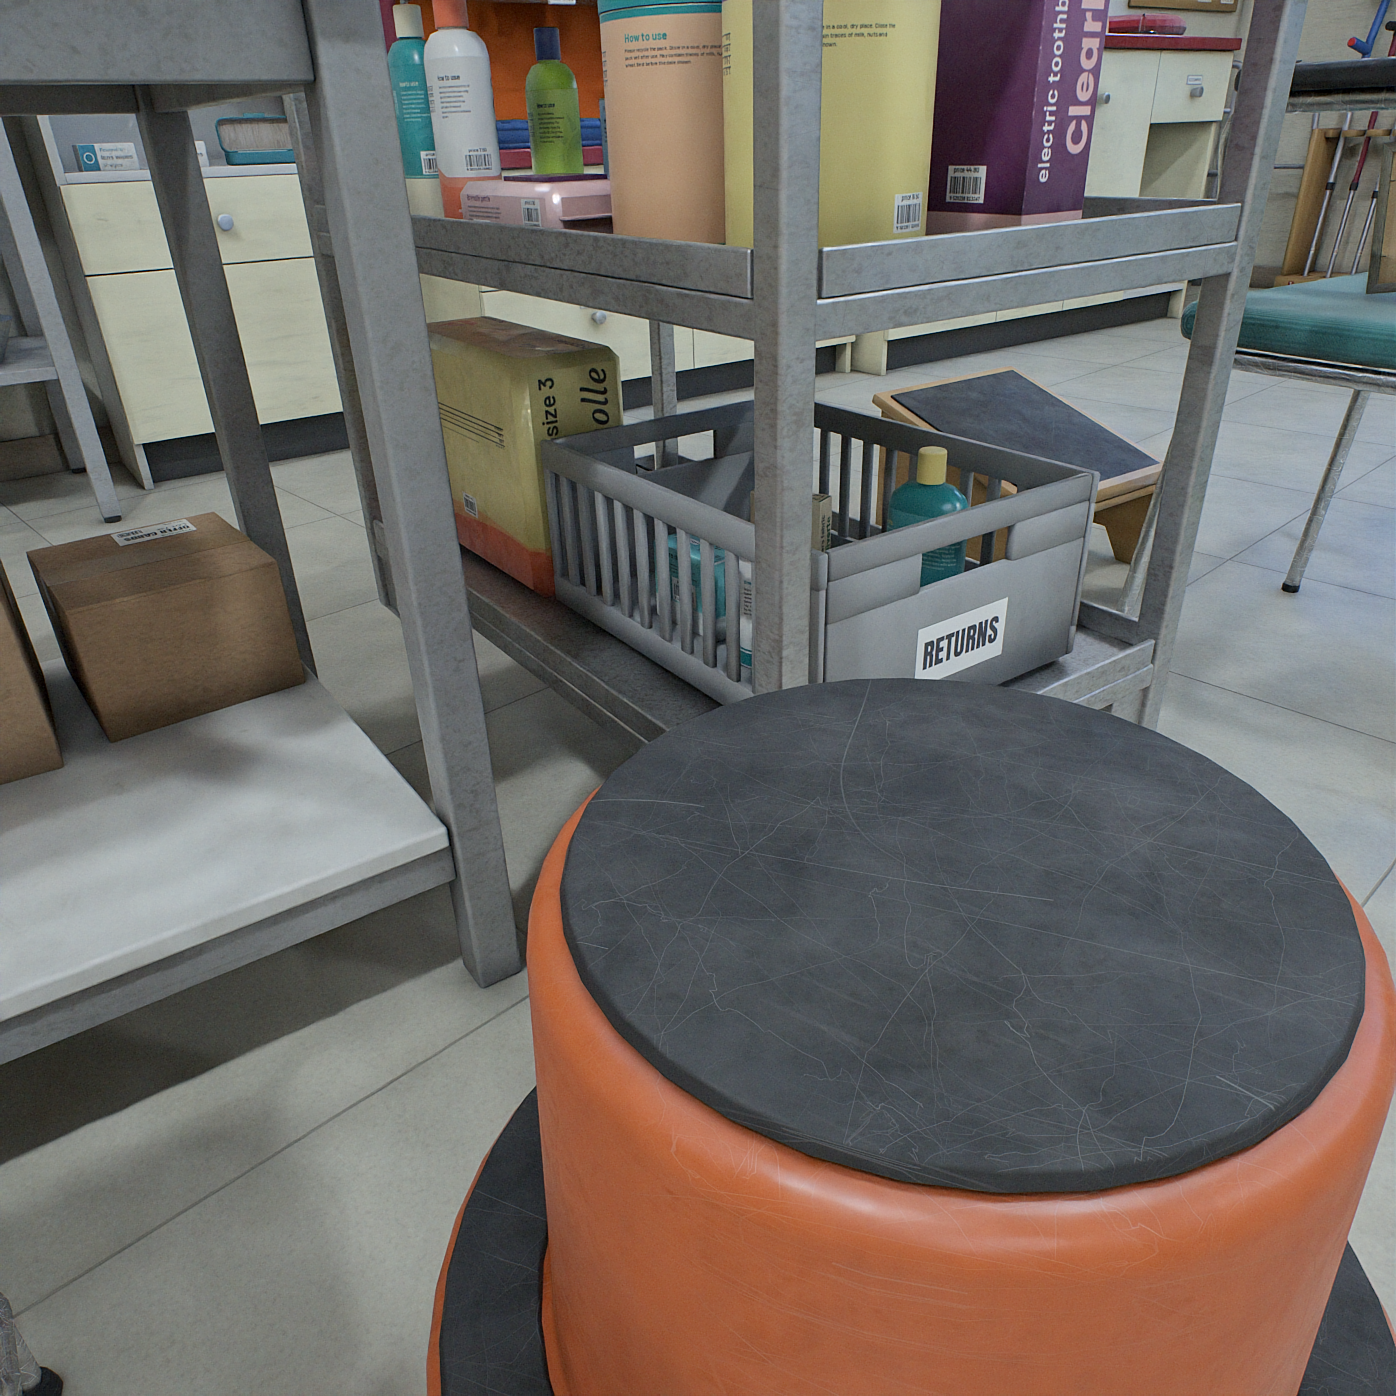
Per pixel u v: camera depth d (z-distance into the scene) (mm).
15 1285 672
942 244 587
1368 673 1351
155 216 2054
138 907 737
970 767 397
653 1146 273
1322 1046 273
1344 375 1054
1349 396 2672
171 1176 740
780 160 507
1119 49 3095
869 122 586
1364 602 1547
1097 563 1714
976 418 1639
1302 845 349
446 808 809
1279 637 1452
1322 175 3968
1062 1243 241
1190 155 3590
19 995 669
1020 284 636
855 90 577
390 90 593
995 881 337
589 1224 320
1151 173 3718
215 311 1041
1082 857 346
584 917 327
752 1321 274
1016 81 668
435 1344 435
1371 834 1050
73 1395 611
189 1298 661
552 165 1009
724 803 380
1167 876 336
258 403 2292
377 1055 833
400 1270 673
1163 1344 256
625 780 396
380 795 855
